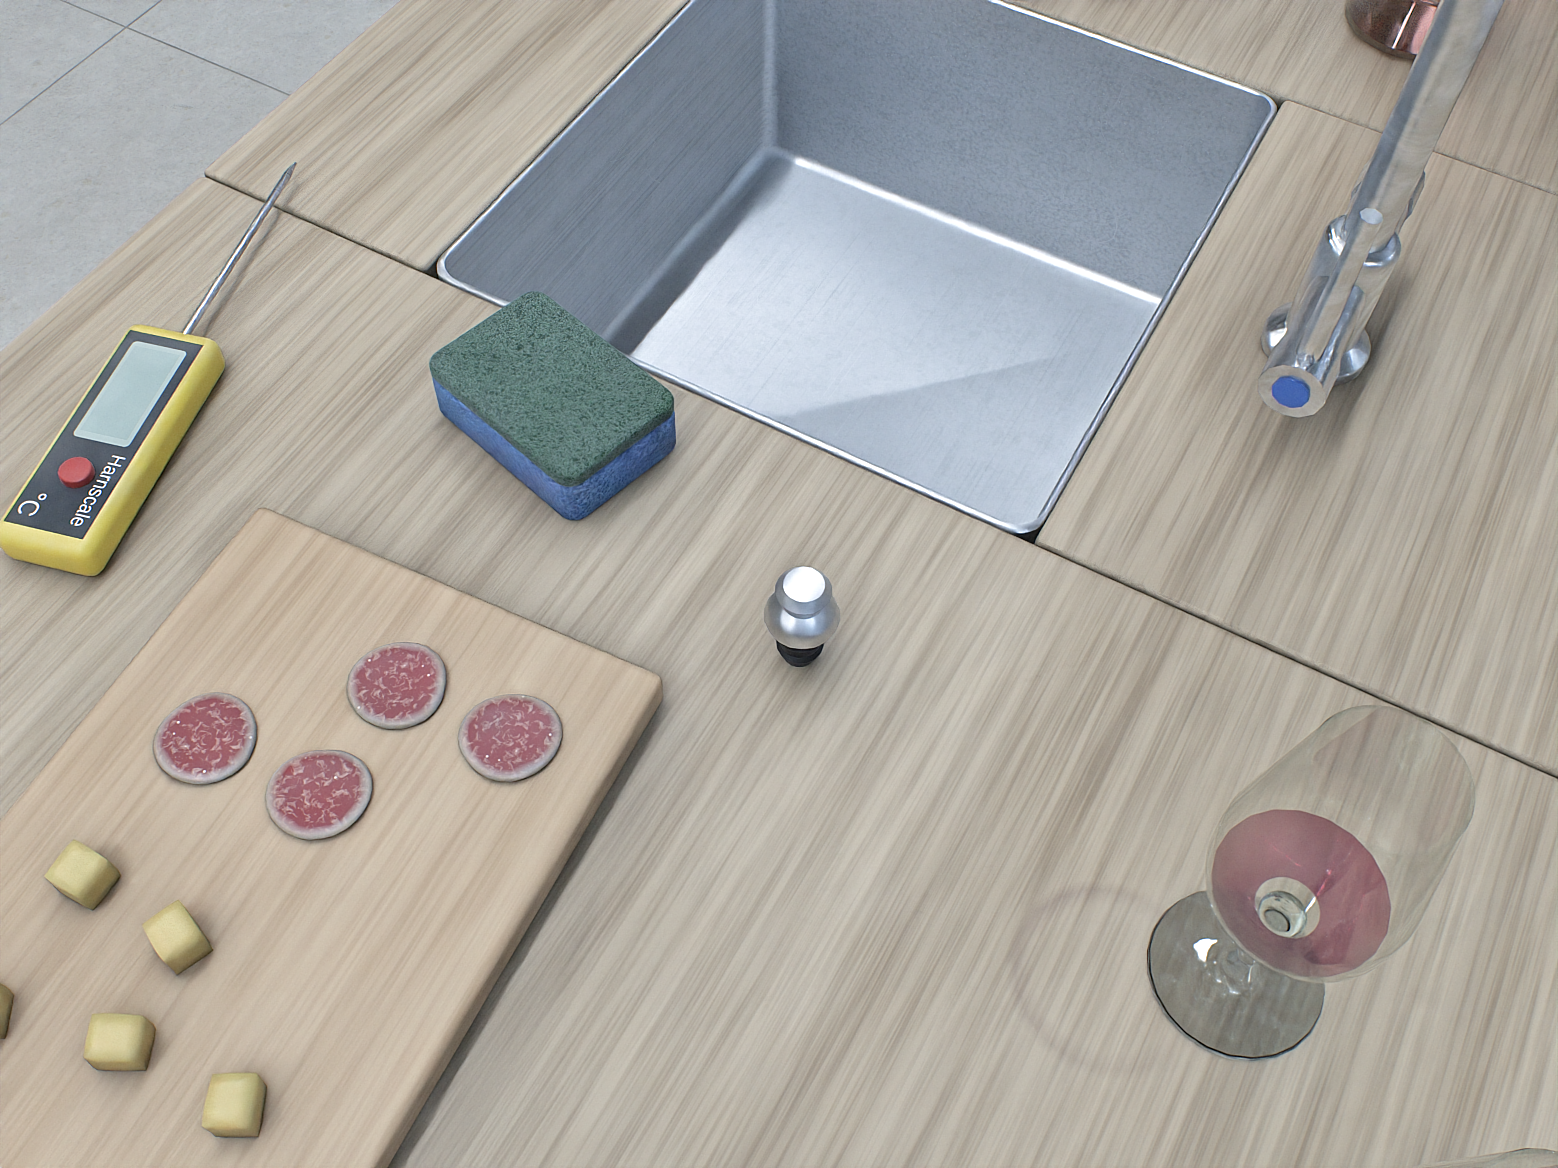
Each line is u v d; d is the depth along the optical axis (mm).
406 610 600
